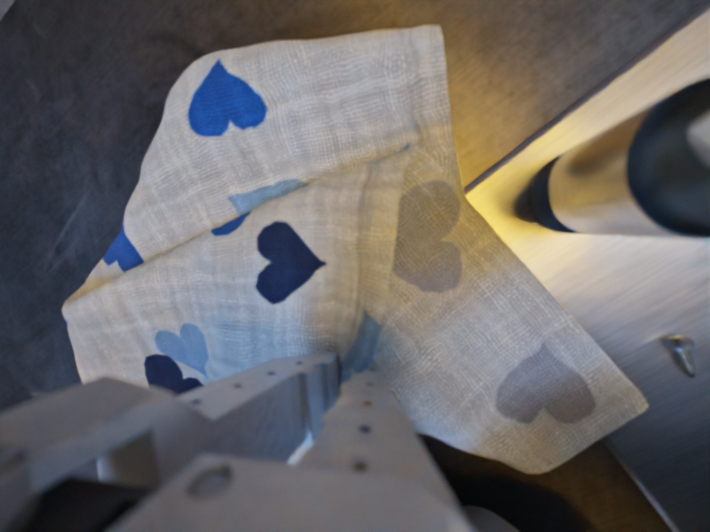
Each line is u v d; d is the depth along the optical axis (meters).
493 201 0.109
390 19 0.109
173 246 0.131
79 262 0.152
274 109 0.107
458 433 0.109
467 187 0.110
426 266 0.113
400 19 0.109
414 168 0.108
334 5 0.113
